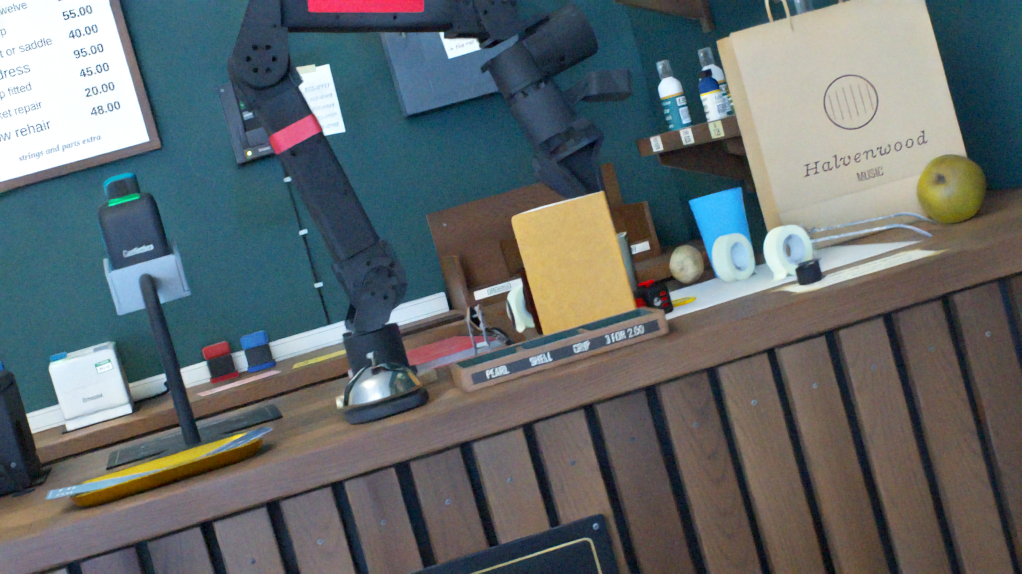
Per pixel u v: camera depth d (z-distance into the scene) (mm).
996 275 1811
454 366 1833
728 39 2311
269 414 2093
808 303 1777
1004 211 2080
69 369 3358
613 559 1755
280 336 3708
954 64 2412
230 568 1700
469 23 1964
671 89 3244
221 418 2247
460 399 1754
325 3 1935
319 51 3715
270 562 1706
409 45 3674
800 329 1776
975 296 1825
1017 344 1852
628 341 1802
